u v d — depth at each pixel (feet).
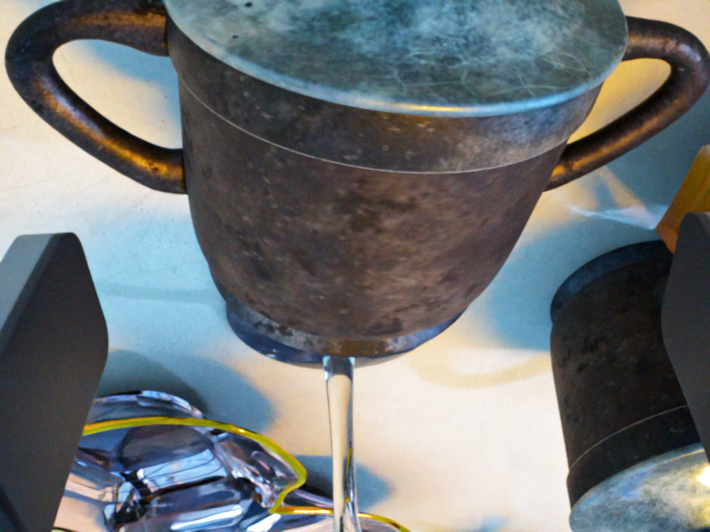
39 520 0.259
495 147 0.390
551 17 0.401
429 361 0.976
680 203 0.642
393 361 0.972
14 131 0.664
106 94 0.641
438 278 0.494
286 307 0.525
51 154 0.689
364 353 0.583
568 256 0.832
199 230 0.538
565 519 1.438
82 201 0.739
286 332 0.580
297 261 0.477
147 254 0.803
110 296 0.853
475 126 0.373
